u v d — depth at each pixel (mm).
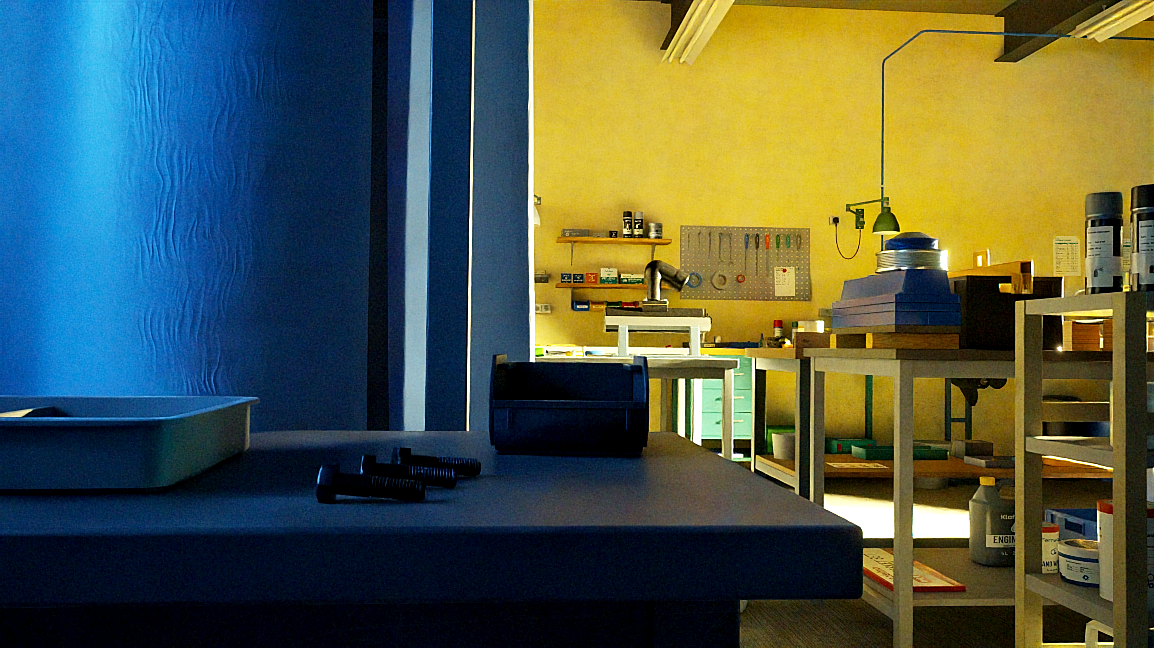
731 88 6784
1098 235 1790
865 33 6873
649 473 526
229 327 824
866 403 6763
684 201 6739
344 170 883
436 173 882
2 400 598
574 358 4066
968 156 6916
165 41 825
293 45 849
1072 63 6996
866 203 6321
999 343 2784
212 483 469
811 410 3322
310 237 860
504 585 364
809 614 3163
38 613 392
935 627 3033
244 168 831
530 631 408
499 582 363
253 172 833
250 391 829
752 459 4065
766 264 6722
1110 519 1710
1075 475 3563
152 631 395
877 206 6853
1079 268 6966
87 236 834
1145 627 1609
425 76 956
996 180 6930
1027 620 1919
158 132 822
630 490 462
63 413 603
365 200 901
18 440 426
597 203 6688
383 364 2561
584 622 410
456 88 885
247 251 830
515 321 1059
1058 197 6965
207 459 507
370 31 904
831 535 374
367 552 360
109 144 828
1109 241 1781
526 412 595
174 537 354
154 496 427
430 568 361
